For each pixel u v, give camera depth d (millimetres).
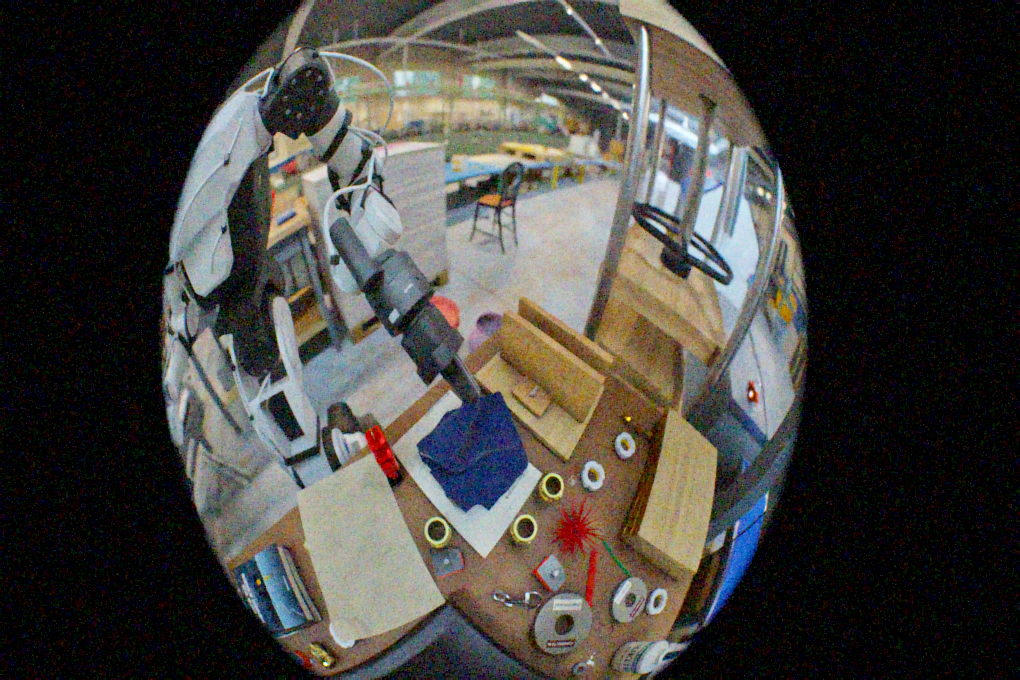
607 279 568
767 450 194
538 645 213
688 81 296
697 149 436
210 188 119
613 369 828
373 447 323
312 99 215
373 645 187
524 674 146
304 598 189
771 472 147
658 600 216
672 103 590
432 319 329
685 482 320
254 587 124
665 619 176
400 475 401
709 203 1769
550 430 466
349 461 408
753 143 214
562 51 6098
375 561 294
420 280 328
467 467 393
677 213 4094
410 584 279
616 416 502
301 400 413
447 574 280
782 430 146
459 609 227
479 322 1682
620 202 462
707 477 315
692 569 199
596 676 141
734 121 244
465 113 11635
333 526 316
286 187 2597
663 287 582
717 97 226
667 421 412
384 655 149
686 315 501
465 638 188
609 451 446
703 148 410
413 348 314
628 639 180
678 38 138
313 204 1206
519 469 406
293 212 1063
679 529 263
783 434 136
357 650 169
